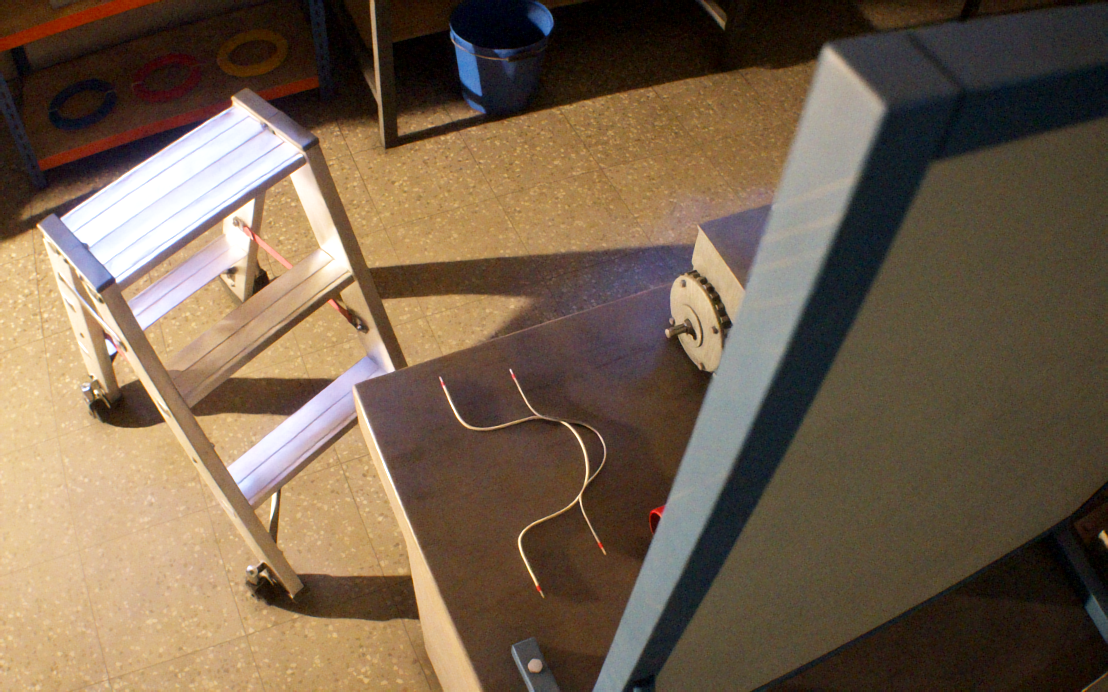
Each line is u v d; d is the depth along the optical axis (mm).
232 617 1792
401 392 1112
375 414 1093
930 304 296
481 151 2561
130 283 1316
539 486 1054
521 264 2341
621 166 2558
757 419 301
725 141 2647
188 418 1461
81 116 2448
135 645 1737
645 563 449
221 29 2686
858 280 252
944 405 392
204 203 1395
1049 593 1003
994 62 208
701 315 1080
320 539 1902
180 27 2691
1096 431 636
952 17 3163
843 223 225
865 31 3041
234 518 1653
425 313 2240
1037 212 277
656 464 1078
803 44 2957
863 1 3154
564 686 927
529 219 2427
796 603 595
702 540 379
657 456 1084
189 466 1973
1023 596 1001
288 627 1790
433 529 1017
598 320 1188
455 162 2531
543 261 2350
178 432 1502
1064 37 220
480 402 1111
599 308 1198
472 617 963
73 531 1863
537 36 2622
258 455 1677
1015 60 210
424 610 1468
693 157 2598
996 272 300
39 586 1784
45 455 1958
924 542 636
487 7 2596
